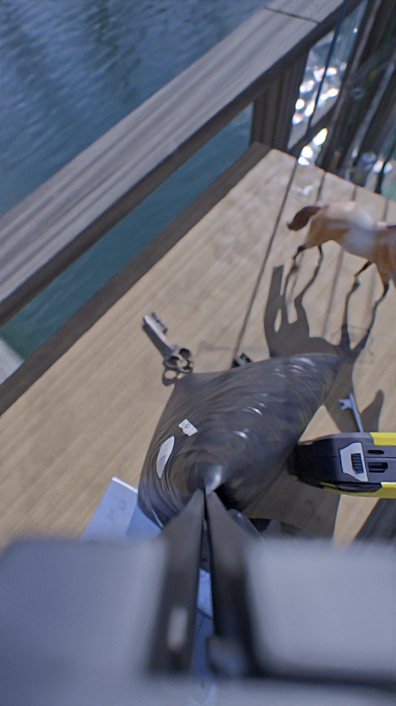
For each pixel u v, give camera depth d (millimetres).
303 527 356
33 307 2260
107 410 435
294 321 455
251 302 474
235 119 2806
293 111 720
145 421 423
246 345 449
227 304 478
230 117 521
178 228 546
